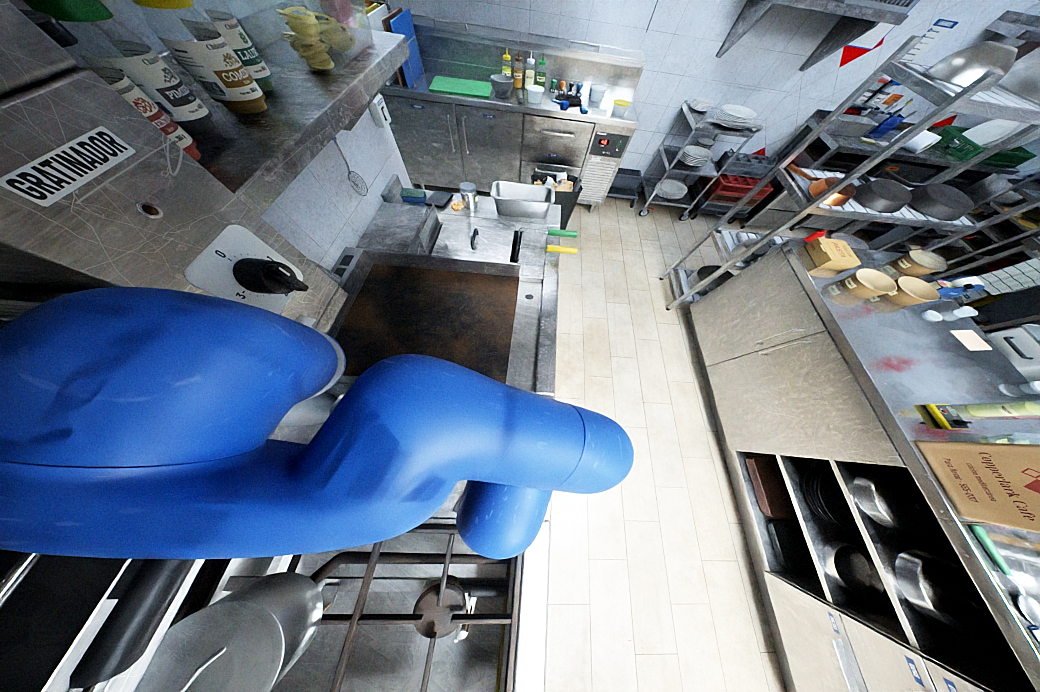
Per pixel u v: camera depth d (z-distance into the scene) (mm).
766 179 1345
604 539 1321
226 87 370
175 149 169
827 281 1163
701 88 2034
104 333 77
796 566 1194
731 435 1461
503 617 514
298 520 97
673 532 1365
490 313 877
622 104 1720
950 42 1744
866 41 1750
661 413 1675
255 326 99
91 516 77
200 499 89
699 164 2207
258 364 97
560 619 1162
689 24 1722
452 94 1703
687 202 2548
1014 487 656
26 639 172
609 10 1681
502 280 952
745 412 1394
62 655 171
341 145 803
